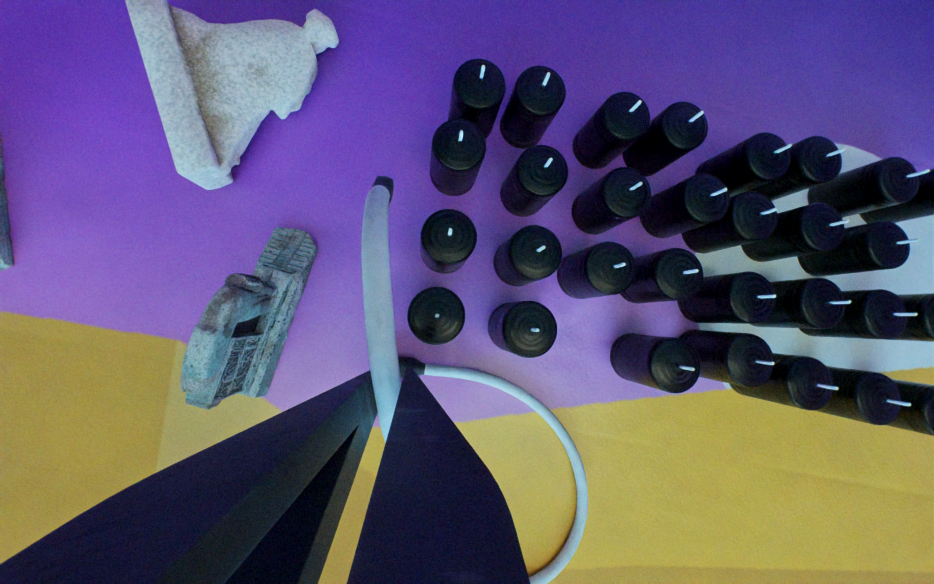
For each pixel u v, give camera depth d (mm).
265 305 224
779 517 276
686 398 278
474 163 227
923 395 247
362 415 95
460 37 289
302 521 75
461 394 260
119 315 241
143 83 259
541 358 269
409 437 67
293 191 262
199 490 54
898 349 303
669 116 246
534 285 274
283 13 275
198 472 58
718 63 313
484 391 262
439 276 267
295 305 249
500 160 282
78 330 237
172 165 255
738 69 315
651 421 273
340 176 267
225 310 184
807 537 277
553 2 302
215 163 224
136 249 246
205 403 192
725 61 314
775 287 265
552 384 268
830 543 278
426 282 265
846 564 278
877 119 325
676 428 274
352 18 281
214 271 250
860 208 279
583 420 267
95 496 228
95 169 249
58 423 230
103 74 256
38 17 255
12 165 243
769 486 278
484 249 273
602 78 299
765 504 276
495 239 275
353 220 264
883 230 254
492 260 273
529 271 223
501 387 256
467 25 291
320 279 258
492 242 274
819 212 250
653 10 312
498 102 235
